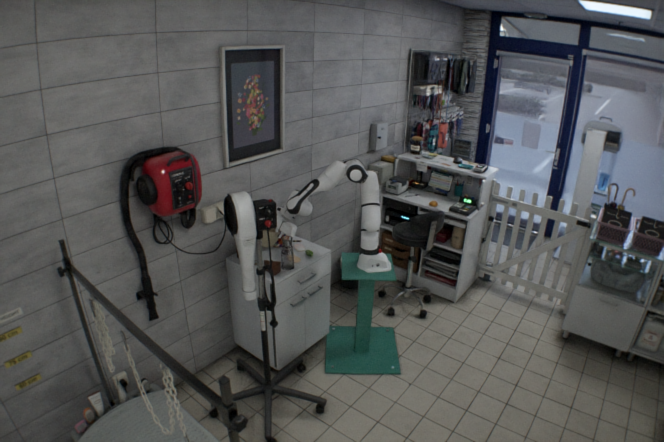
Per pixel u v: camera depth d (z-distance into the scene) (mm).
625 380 2706
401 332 3270
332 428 2398
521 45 4491
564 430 2341
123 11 1737
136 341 2290
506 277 3764
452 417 2488
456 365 2930
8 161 1505
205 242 2548
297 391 2496
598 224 2875
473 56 4782
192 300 2575
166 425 1982
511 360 2972
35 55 1476
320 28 2842
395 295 3746
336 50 3045
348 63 3200
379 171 3750
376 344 3113
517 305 3632
